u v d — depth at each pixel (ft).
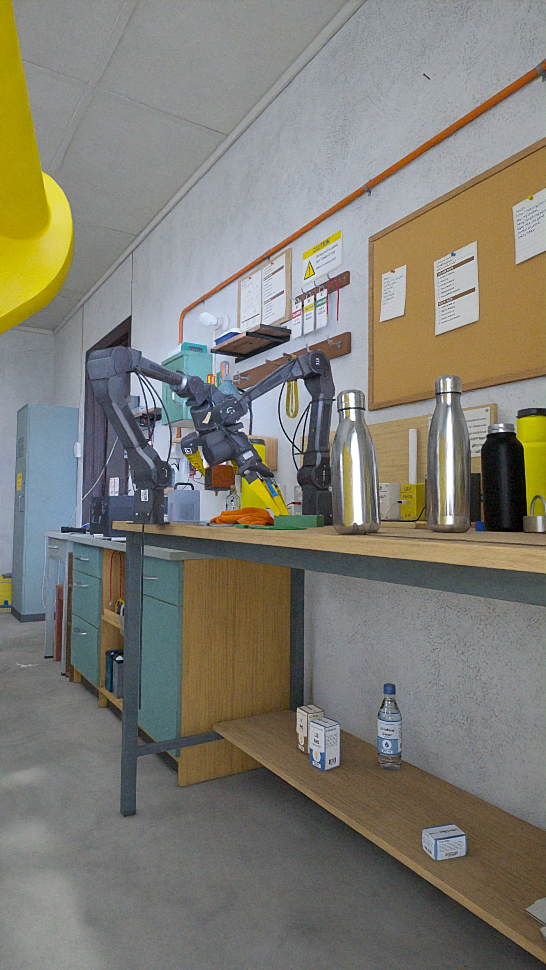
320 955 4.016
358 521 3.036
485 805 4.704
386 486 5.644
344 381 6.691
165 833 5.508
